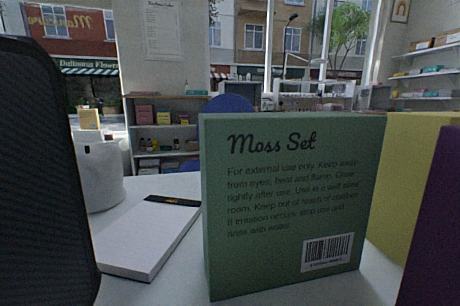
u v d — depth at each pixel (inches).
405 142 6.01
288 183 4.84
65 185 4.14
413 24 99.27
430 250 3.32
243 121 4.21
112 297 5.30
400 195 6.22
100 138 74.61
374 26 102.63
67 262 4.27
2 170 3.16
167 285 5.65
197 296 5.34
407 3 98.39
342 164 5.09
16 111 3.29
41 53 3.59
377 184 7.00
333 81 94.72
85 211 4.62
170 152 80.34
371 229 7.32
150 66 80.08
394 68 106.02
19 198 3.39
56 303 4.09
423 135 5.52
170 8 76.59
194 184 12.43
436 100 91.67
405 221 6.10
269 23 89.17
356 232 5.79
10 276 3.33
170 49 79.83
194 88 85.78
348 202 5.45
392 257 6.56
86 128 74.95
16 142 3.31
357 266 6.15
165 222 7.92
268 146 4.49
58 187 4.00
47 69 3.70
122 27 74.98
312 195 5.10
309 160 4.83
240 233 4.86
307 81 90.95
